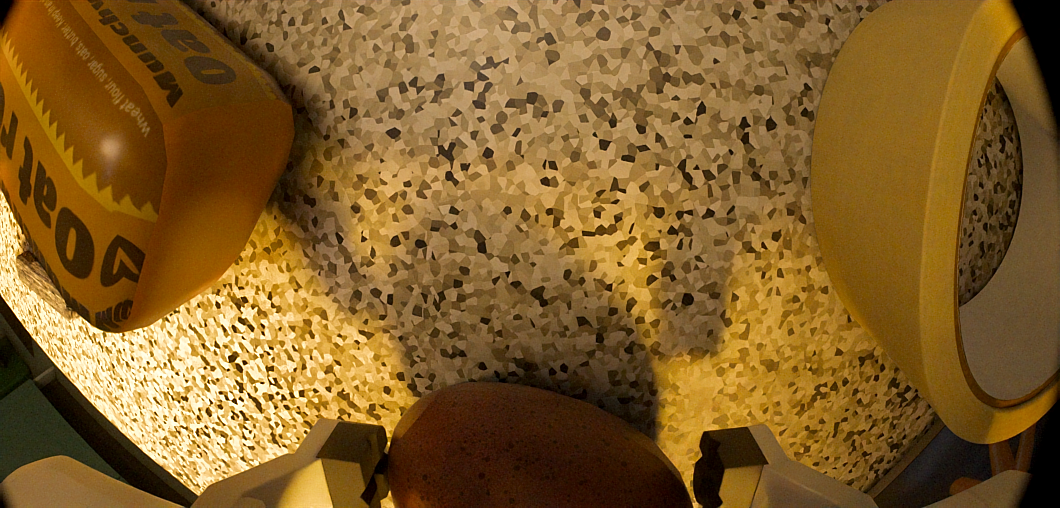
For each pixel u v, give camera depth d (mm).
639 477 92
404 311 130
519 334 127
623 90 106
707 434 99
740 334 119
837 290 107
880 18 80
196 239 87
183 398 157
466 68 109
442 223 121
